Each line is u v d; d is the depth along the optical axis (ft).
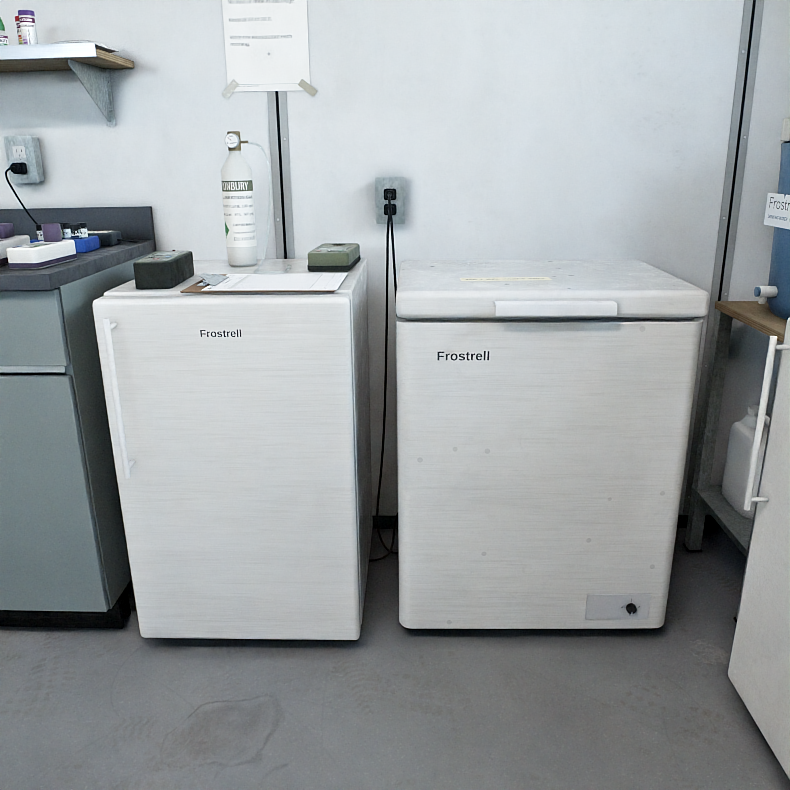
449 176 6.323
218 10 5.935
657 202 6.357
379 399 6.984
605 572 5.415
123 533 5.797
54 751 4.599
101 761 4.525
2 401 4.957
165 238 6.536
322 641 5.680
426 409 5.033
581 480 5.181
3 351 4.843
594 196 6.352
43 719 4.869
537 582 5.453
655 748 4.597
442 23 5.938
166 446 4.989
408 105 6.145
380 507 7.348
